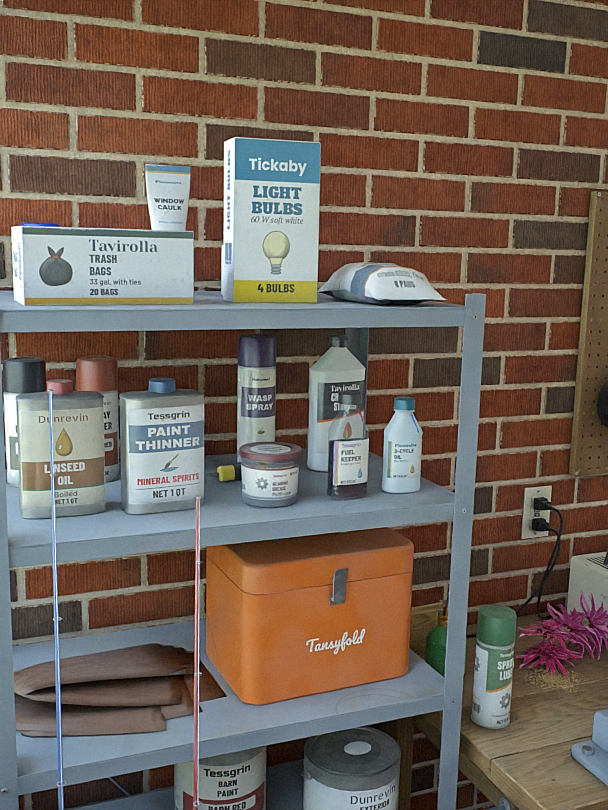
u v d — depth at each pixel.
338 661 1.449
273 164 1.298
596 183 1.902
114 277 1.203
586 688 1.699
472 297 1.341
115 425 1.460
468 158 1.770
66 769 1.231
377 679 1.487
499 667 1.527
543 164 1.839
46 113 1.459
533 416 1.947
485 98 1.762
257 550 1.429
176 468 1.306
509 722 1.567
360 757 1.538
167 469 1.300
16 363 1.387
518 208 1.835
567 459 2.001
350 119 1.662
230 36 1.553
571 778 1.408
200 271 1.604
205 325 1.194
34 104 1.453
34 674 1.414
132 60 1.496
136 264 1.212
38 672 1.422
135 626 1.680
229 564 1.425
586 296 1.923
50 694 1.365
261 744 1.343
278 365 1.694
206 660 1.554
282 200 1.311
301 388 1.721
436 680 1.503
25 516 1.262
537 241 1.867
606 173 1.903
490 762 1.460
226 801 1.563
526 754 1.472
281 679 1.410
